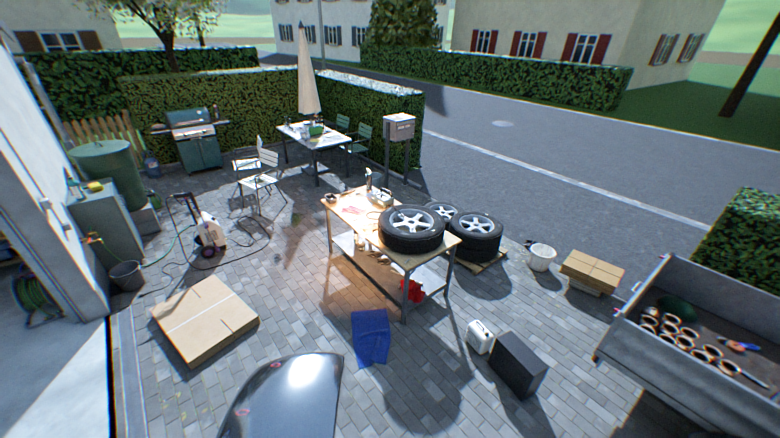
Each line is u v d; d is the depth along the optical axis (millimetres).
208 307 3087
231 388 2517
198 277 3591
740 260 2652
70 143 3913
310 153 6956
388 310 3214
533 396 2492
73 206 3143
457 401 2452
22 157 2529
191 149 5657
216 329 2870
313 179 5825
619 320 2107
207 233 3773
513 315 3178
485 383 2577
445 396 2486
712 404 1847
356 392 2502
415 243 2685
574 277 3399
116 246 3530
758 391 2040
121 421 2303
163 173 5973
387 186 5375
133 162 3957
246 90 6539
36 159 2821
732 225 2622
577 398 2483
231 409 2308
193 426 2280
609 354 2239
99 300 3020
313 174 5953
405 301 2892
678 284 2708
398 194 5363
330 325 3047
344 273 3676
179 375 2604
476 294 3417
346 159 5697
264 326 3030
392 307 3248
